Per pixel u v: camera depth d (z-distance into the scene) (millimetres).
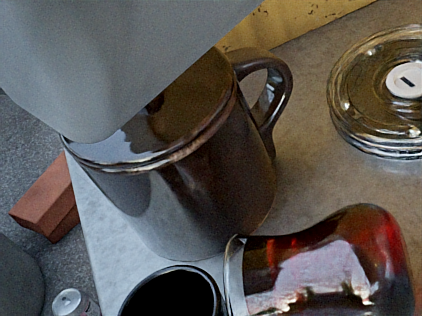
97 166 285
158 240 329
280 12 436
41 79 71
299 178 366
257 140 334
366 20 453
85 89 71
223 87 301
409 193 344
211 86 302
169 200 302
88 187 394
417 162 358
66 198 1444
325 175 364
